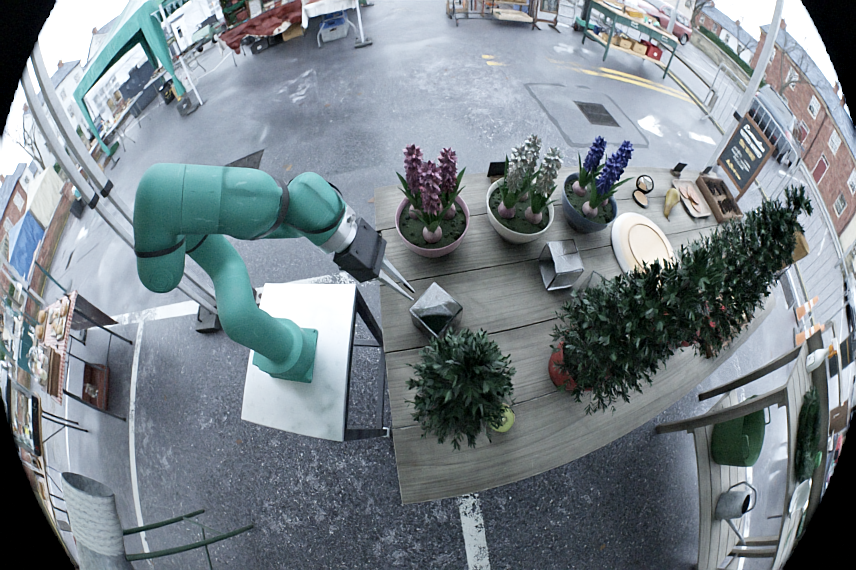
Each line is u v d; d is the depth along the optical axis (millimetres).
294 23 3699
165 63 2285
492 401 355
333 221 376
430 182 473
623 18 2409
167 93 3557
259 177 288
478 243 701
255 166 2042
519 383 543
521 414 513
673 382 496
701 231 706
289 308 699
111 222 602
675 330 241
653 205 758
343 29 3359
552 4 3235
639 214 728
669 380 501
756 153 1281
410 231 638
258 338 449
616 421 480
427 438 501
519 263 671
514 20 3398
